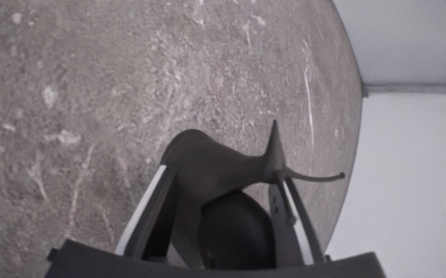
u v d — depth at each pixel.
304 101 0.248
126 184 0.118
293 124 0.232
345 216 0.506
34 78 0.075
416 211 0.320
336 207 0.453
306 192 0.285
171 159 0.120
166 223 0.079
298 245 0.051
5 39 0.059
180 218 0.129
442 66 0.276
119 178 0.115
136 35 0.110
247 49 0.171
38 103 0.079
